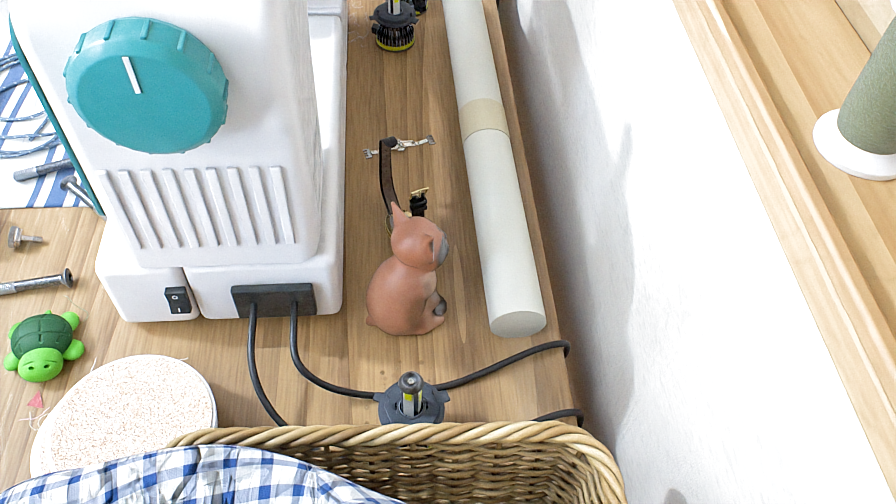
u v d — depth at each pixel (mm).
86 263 582
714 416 364
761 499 319
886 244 177
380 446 387
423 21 795
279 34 359
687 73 382
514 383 531
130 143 366
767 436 312
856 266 165
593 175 568
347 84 727
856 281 163
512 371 536
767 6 238
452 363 539
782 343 297
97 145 399
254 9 347
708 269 365
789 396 293
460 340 551
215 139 402
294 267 498
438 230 503
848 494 257
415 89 726
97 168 412
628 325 495
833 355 169
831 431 266
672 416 421
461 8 751
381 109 706
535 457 398
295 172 429
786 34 229
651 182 441
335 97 599
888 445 151
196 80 340
